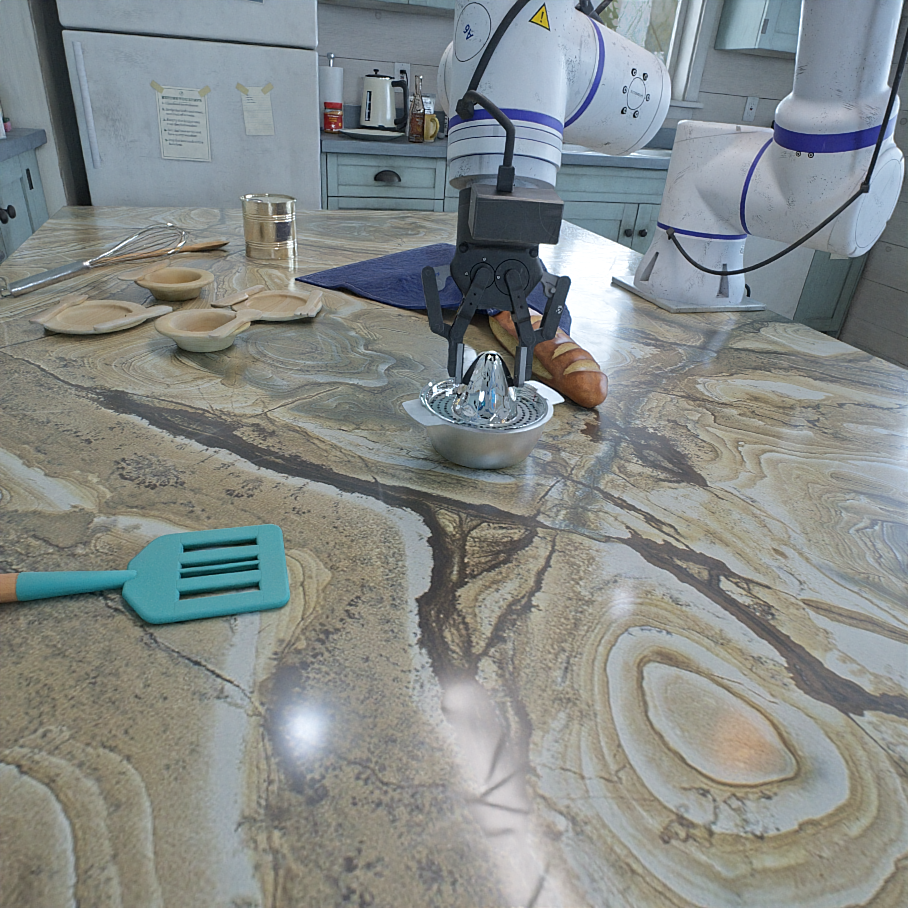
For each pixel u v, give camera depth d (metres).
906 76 3.107
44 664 0.381
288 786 0.327
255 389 0.733
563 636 0.433
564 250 1.515
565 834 0.316
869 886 0.303
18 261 1.115
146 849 0.295
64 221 1.411
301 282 1.122
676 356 0.932
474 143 0.532
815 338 1.059
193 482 0.560
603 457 0.653
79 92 1.947
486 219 0.481
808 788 0.347
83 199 2.357
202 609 0.420
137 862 0.290
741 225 1.070
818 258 3.279
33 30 1.884
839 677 0.418
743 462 0.666
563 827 0.319
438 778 0.337
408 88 2.661
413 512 0.545
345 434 0.656
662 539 0.537
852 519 0.585
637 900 0.292
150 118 2.033
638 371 0.869
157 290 0.967
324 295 1.065
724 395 0.818
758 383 0.863
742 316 1.140
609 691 0.395
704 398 0.805
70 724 0.348
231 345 0.844
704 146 1.057
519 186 0.551
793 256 3.215
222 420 0.663
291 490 0.561
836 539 0.556
